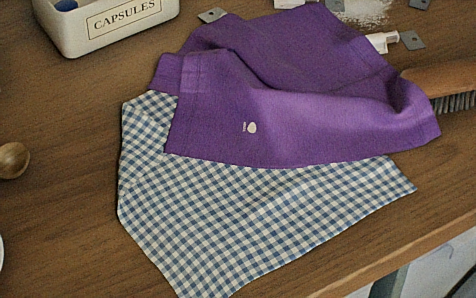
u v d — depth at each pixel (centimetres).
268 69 97.0
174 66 98.2
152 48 103.2
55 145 91.9
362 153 90.6
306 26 105.9
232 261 81.1
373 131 93.0
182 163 90.0
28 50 103.3
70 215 85.1
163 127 93.7
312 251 82.0
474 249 110.2
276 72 96.8
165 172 89.1
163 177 88.6
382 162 89.3
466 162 90.1
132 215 85.1
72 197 86.8
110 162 90.2
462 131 93.4
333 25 105.8
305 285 79.3
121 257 81.5
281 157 90.0
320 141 91.2
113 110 95.7
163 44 103.8
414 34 105.1
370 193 87.0
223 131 93.0
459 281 117.8
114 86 98.5
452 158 90.5
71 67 100.9
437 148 91.6
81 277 79.8
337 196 86.8
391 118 92.0
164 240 82.8
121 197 85.2
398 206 85.9
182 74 97.2
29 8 109.3
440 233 84.1
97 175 88.9
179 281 79.5
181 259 81.3
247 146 91.4
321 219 84.7
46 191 87.3
